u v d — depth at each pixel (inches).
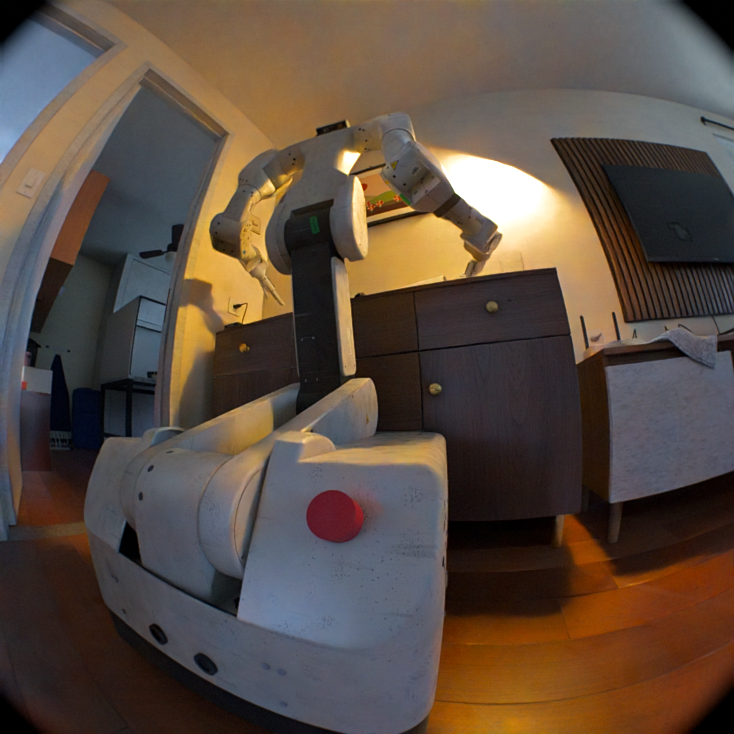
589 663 7.28
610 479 21.15
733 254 20.05
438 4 25.27
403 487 8.28
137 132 51.20
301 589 6.89
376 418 27.21
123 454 12.34
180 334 42.71
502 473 26.30
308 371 24.93
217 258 51.24
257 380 40.48
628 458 20.31
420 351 32.50
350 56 41.09
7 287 15.43
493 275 29.45
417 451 11.55
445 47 37.00
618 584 13.42
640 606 9.61
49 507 24.57
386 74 46.60
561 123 40.42
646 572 12.88
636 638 7.05
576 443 23.62
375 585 6.60
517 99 45.23
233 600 8.20
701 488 21.20
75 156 20.35
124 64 20.16
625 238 33.82
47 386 55.10
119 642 8.71
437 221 49.75
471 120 49.60
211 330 49.66
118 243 102.88
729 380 14.83
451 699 8.15
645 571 13.08
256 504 9.20
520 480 25.42
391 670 5.24
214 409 43.67
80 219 45.48
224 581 8.40
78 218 44.83
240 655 6.19
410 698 5.10
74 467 53.37
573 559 20.22
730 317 23.19
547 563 21.15
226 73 40.29
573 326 38.06
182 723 4.66
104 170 59.50
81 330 104.51
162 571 8.15
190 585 7.66
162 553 8.25
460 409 29.08
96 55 15.13
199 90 39.45
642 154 31.09
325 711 5.02
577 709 4.45
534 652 10.22
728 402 14.65
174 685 7.20
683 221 25.85
